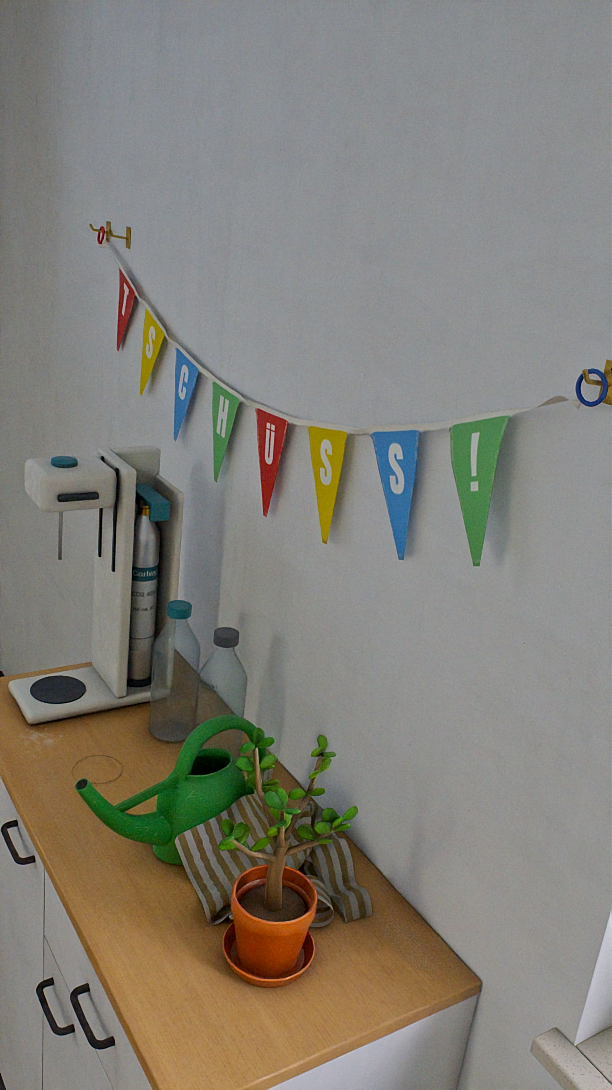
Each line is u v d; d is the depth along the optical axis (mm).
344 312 1385
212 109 1660
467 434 1154
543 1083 1189
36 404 2727
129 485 1629
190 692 1876
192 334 1819
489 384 1144
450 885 1310
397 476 1290
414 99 1207
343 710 1497
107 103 2057
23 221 2655
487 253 1124
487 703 1206
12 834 1611
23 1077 1736
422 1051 1255
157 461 1764
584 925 1102
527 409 1073
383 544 1361
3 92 2690
